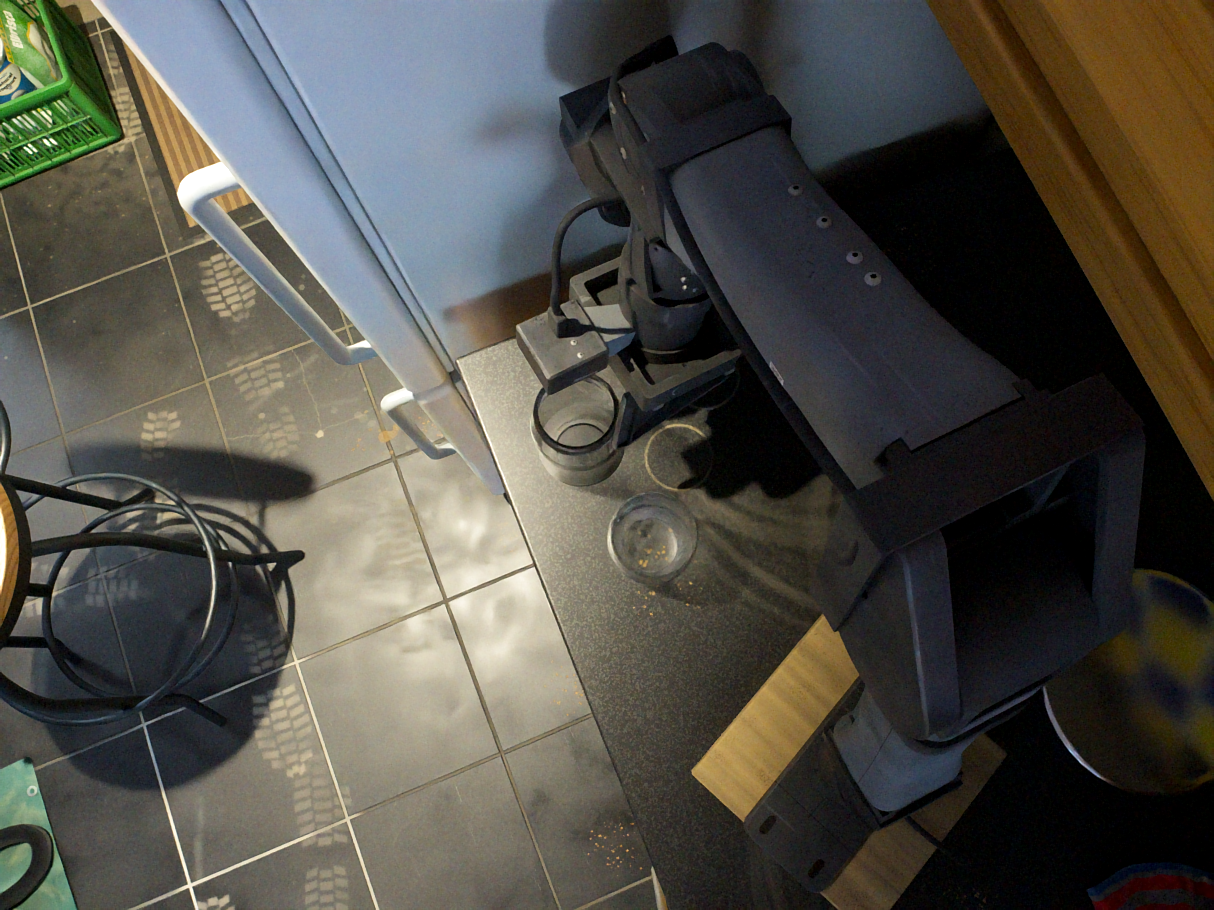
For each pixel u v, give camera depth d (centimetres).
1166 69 19.9
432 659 155.0
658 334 49.7
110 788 149.4
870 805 50.0
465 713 153.0
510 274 72.8
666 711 65.8
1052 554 28.5
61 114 165.6
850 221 31.0
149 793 149.3
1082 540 29.3
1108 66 21.5
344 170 51.2
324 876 146.6
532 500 69.4
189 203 52.5
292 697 153.3
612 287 54.6
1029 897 63.0
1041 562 28.4
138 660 154.4
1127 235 26.0
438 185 56.3
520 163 57.7
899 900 62.9
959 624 27.8
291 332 168.9
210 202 53.7
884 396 26.3
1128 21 20.4
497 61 47.4
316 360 167.6
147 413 164.9
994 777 64.9
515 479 69.8
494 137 53.8
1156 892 61.5
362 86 45.0
